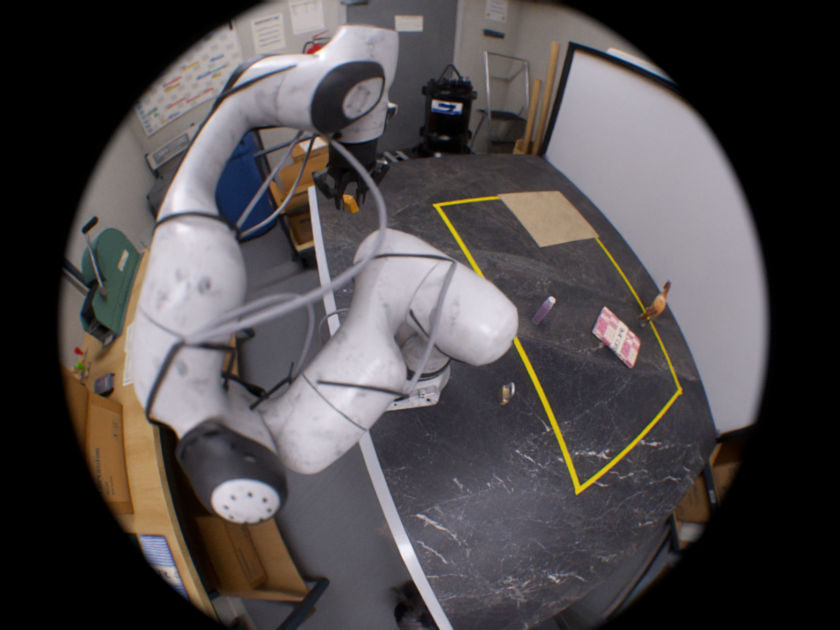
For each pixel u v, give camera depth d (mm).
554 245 897
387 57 187
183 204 151
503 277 813
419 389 579
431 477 551
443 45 1218
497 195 1019
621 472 521
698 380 633
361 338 298
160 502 304
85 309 358
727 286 450
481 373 670
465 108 1171
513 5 821
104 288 421
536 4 716
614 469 529
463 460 570
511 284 802
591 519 466
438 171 1093
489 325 304
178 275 140
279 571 698
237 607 582
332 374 283
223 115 161
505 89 1695
